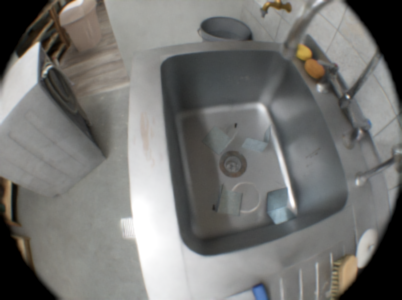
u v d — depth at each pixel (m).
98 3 2.791
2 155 0.543
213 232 0.563
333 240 0.288
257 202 0.604
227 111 0.746
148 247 0.300
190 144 0.690
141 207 0.331
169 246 0.302
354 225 0.295
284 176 0.635
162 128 0.396
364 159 0.361
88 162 1.194
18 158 0.658
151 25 1.009
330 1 0.122
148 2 0.841
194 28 1.094
